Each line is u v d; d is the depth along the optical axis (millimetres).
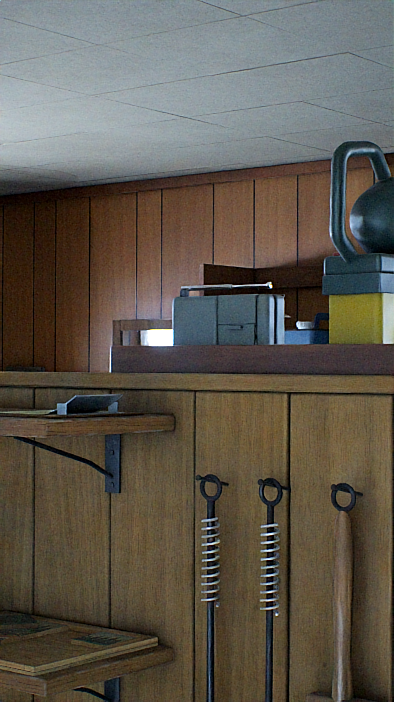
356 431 1442
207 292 3671
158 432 1617
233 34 2310
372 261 1511
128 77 2664
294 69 2582
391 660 1413
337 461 1457
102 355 4252
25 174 4036
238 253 3917
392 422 1417
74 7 2137
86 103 2931
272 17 2195
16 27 2265
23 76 2655
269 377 1509
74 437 1705
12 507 1774
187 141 3428
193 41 2362
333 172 1517
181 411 1595
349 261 1531
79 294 4319
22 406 1765
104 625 1669
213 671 1520
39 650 1553
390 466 1416
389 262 1517
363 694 1432
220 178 3947
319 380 1467
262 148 3533
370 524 1429
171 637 1600
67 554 1710
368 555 1430
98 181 4187
